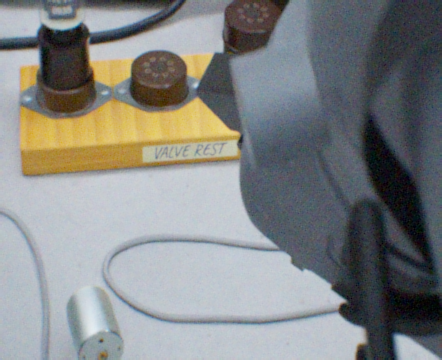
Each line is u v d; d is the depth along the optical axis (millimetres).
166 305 629
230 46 717
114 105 724
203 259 656
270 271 651
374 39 126
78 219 676
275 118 213
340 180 228
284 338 615
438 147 123
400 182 155
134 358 601
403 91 133
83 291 598
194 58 765
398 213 153
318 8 191
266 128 213
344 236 285
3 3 838
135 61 732
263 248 662
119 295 630
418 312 183
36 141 695
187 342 610
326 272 327
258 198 313
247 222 680
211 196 695
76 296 598
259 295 637
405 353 611
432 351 328
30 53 794
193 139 707
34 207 681
